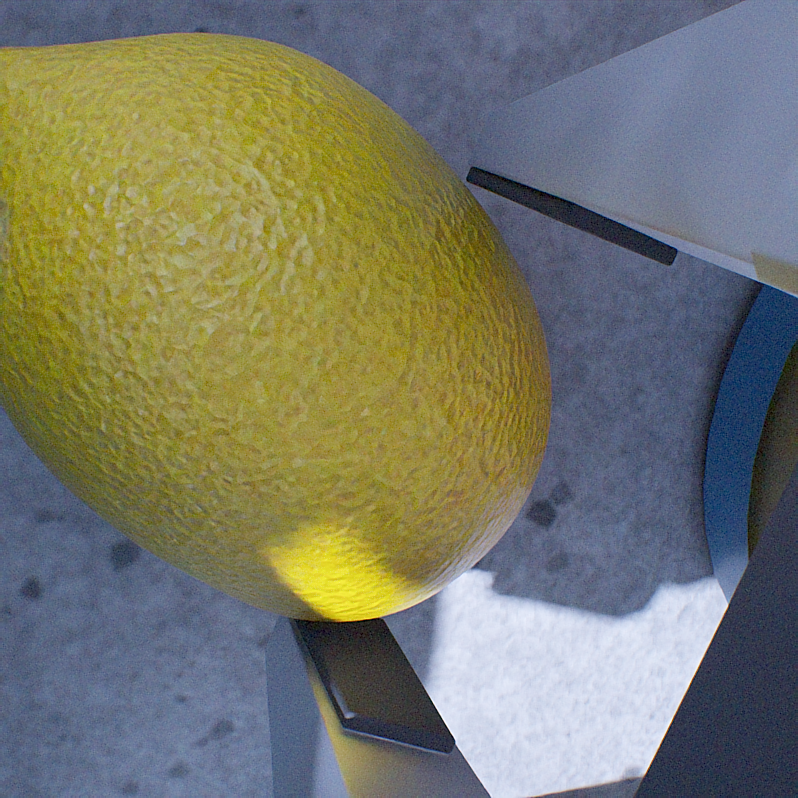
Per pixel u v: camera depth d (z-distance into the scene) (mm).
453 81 184
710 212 100
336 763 134
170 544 141
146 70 131
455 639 221
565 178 130
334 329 127
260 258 124
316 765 140
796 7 98
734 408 211
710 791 69
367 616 153
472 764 233
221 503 133
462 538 146
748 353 210
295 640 162
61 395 130
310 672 154
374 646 165
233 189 125
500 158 151
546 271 201
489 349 140
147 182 124
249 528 135
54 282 126
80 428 131
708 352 219
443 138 187
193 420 127
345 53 177
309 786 139
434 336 133
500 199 194
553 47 188
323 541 137
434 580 150
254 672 208
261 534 136
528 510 216
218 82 130
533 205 141
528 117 147
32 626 190
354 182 130
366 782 132
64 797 203
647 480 224
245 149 126
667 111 113
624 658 237
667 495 227
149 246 124
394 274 130
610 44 191
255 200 125
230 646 204
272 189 126
